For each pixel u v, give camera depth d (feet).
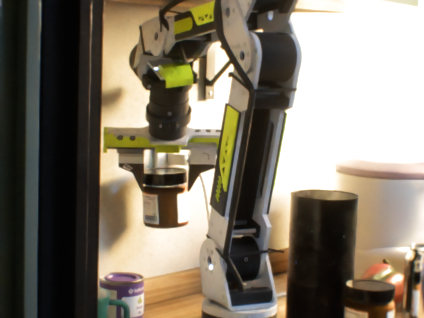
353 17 6.339
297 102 5.981
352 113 6.452
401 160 5.513
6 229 2.249
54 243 2.363
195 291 5.348
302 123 6.044
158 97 4.492
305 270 4.619
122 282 4.533
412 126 7.065
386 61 6.692
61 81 2.324
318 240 4.578
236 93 3.763
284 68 3.676
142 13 4.916
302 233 4.613
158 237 5.185
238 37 3.703
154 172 4.870
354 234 4.656
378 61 6.615
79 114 2.331
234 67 3.602
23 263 2.256
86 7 2.310
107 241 4.908
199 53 4.433
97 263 2.478
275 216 5.940
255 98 3.672
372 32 6.520
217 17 3.629
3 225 2.242
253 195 3.999
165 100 4.486
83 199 2.370
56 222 2.361
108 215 4.894
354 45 6.383
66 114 2.347
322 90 6.166
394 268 5.348
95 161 2.434
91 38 2.380
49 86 2.298
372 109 6.633
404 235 5.408
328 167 6.310
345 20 6.274
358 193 5.459
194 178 4.787
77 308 2.394
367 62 6.519
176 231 5.286
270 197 3.943
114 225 4.933
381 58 6.640
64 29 2.313
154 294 5.105
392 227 5.401
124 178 4.949
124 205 4.970
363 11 6.420
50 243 2.354
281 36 3.691
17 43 2.214
